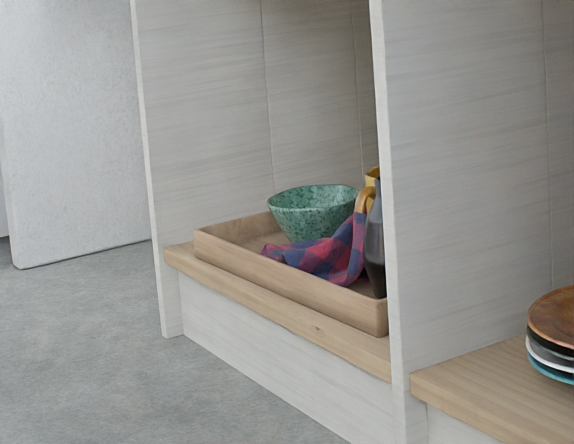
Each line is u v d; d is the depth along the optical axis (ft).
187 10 5.190
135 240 7.135
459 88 3.492
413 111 3.416
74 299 6.124
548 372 3.216
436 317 3.569
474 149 3.554
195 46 5.235
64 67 6.742
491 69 3.546
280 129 5.521
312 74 5.569
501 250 3.668
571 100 3.739
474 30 3.492
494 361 3.553
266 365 4.630
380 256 4.056
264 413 4.430
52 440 4.352
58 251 6.883
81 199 6.914
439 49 3.434
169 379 4.870
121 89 6.947
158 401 4.645
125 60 6.934
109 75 6.895
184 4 5.178
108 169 6.977
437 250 3.534
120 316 5.768
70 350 5.339
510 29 3.565
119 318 5.738
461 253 3.584
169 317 5.359
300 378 4.372
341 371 4.069
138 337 5.432
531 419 3.113
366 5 5.672
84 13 6.758
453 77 3.475
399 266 3.468
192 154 5.304
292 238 4.872
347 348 3.869
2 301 6.212
